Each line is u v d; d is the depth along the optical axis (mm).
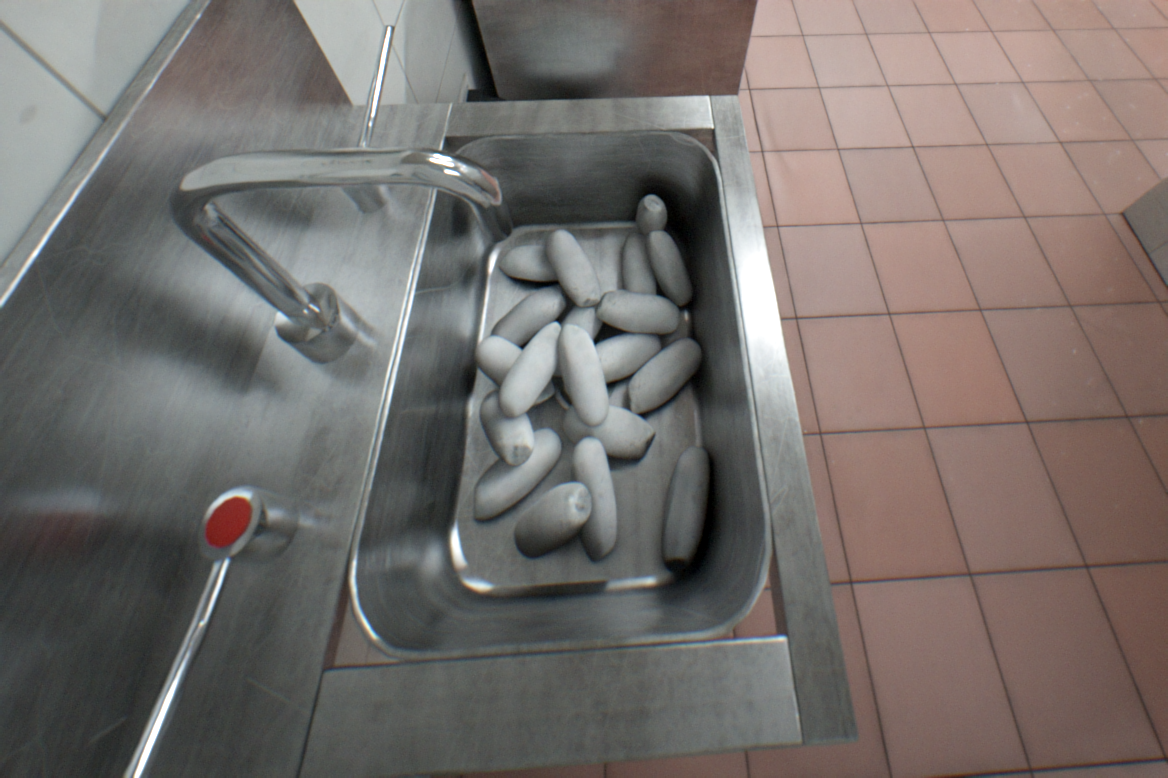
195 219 294
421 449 452
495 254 633
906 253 1360
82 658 289
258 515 331
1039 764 845
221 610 342
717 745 311
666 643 338
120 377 313
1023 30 1870
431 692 322
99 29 325
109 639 304
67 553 282
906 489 1059
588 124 581
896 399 1156
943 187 1479
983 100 1673
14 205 278
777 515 377
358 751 307
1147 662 917
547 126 579
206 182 273
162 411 341
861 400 1154
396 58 752
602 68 1141
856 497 1050
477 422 529
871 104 1654
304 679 324
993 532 1021
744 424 426
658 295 608
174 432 350
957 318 1263
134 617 319
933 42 1825
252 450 395
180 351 356
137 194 327
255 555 337
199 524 368
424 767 304
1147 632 940
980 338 1237
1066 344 1232
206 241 310
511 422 486
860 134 1584
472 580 457
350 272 477
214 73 390
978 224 1413
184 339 359
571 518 439
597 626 363
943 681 898
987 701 885
